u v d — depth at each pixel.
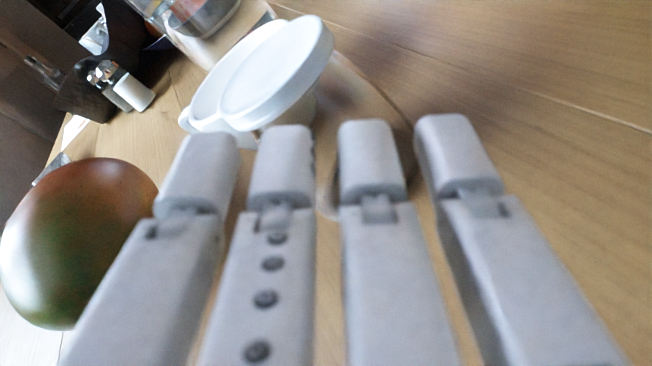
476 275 0.068
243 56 0.352
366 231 0.077
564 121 0.187
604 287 0.140
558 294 0.062
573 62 0.203
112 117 0.805
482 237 0.074
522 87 0.213
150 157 0.519
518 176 0.185
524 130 0.197
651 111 0.165
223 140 0.109
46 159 1.994
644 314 0.129
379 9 0.366
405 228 0.077
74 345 0.061
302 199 0.092
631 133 0.165
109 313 0.065
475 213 0.083
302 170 0.097
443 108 0.241
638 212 0.147
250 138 0.298
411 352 0.056
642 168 0.155
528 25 0.237
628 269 0.139
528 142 0.192
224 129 0.289
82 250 0.267
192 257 0.076
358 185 0.090
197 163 0.101
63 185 0.295
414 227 0.078
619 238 0.146
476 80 0.237
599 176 0.163
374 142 0.103
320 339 0.199
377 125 0.109
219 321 0.062
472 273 0.069
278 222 0.085
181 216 0.090
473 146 0.099
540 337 0.056
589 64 0.196
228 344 0.059
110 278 0.072
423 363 0.054
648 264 0.136
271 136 0.108
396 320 0.060
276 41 0.209
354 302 0.064
